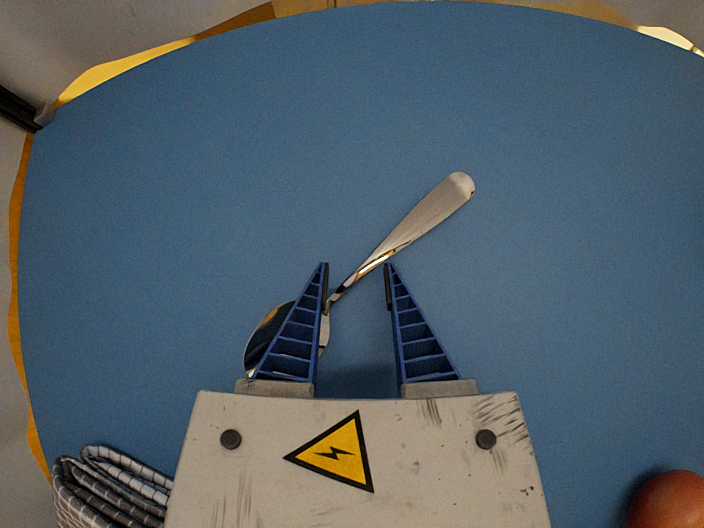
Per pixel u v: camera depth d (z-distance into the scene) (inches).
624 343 7.15
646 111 7.91
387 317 7.63
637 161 7.72
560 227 7.64
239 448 3.16
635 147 7.78
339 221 7.94
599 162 7.78
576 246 7.56
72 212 8.49
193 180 8.29
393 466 3.05
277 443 3.25
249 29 8.88
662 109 7.89
